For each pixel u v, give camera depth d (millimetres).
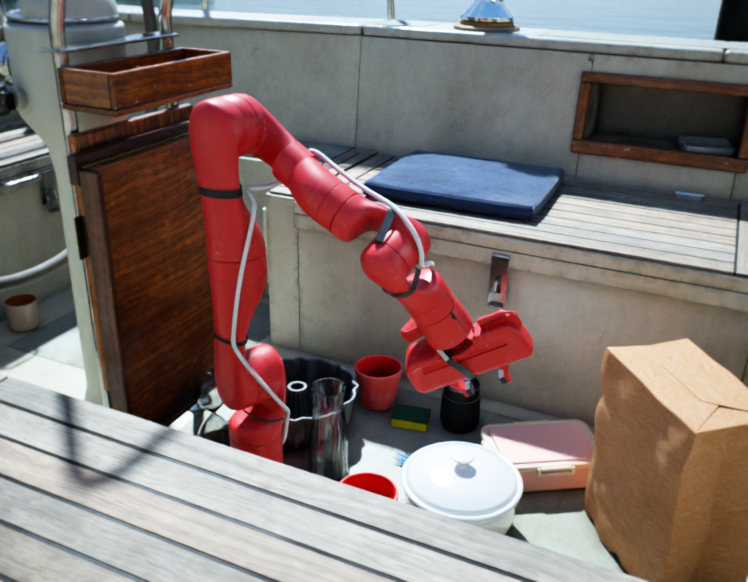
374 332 1859
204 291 1555
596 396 1672
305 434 1554
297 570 735
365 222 1072
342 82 2214
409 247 1045
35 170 2088
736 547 1202
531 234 1605
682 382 1191
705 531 1179
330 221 1068
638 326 1573
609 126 2148
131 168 1290
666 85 1858
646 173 1942
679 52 1836
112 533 774
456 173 1833
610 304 1581
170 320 1469
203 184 1127
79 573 725
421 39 2092
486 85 2049
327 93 2238
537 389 1727
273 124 1132
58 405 982
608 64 1909
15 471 860
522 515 1427
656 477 1173
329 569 737
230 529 784
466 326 1130
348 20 2253
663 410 1141
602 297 1583
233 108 1085
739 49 1817
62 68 1180
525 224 1662
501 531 1318
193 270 1506
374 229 1103
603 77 1913
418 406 1754
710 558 1214
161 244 1400
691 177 1900
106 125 1290
